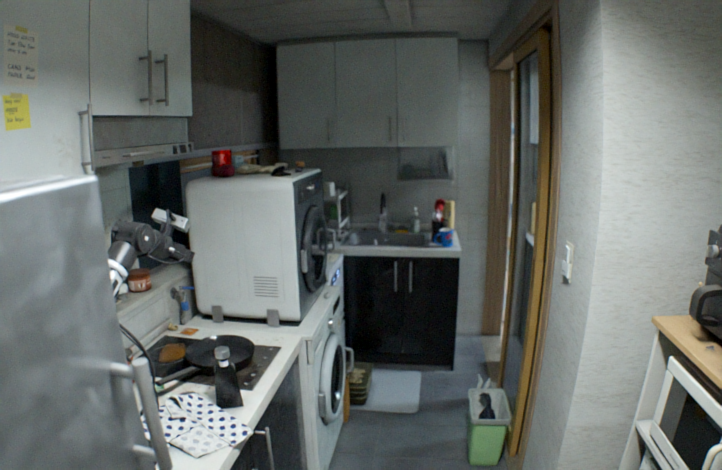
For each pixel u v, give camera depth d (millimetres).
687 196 1032
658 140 1017
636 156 1039
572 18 1200
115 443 538
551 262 1534
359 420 2519
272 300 1795
